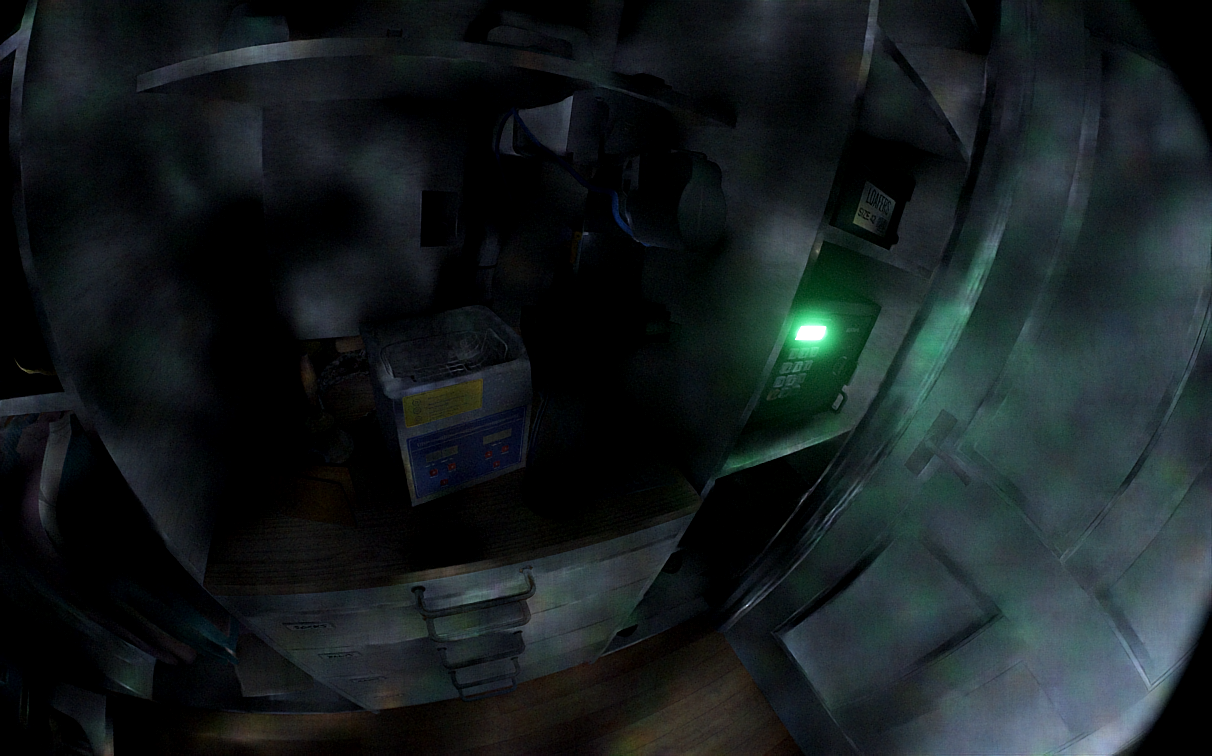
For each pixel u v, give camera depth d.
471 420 0.407
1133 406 0.168
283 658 0.697
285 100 0.409
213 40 0.212
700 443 0.526
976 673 0.353
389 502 0.428
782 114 0.332
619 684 0.952
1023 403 0.381
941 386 0.538
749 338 0.431
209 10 0.173
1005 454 0.411
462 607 0.387
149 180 0.193
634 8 0.524
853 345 0.611
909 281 0.558
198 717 0.450
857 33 0.218
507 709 0.836
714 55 0.395
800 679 0.796
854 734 0.580
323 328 0.701
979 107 0.331
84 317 0.132
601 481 0.519
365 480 0.446
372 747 0.632
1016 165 0.317
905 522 0.604
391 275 0.708
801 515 0.865
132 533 0.336
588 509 0.481
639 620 0.865
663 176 0.247
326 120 0.493
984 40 0.246
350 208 0.602
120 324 0.181
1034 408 0.360
